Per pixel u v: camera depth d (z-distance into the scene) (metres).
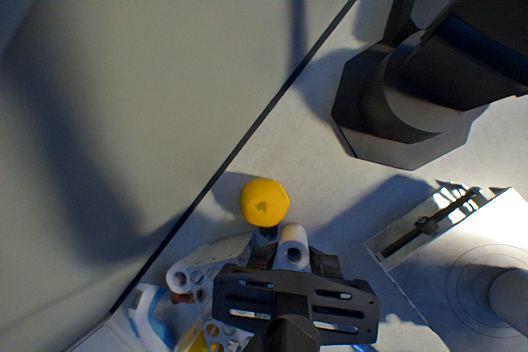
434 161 0.292
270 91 0.280
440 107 0.213
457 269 0.214
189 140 0.193
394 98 0.219
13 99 0.074
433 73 0.191
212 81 0.161
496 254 0.208
